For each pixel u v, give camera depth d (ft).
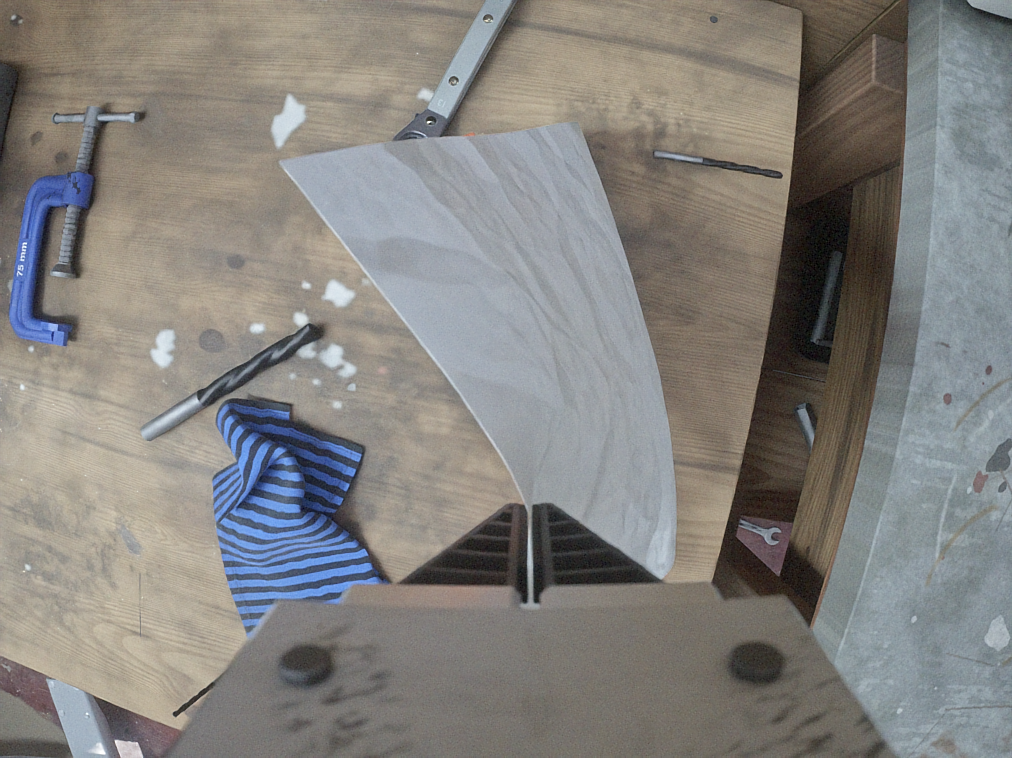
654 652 0.207
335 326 1.229
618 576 0.342
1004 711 0.933
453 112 1.174
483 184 0.642
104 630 1.293
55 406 1.263
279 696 0.182
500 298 0.525
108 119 1.185
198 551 1.268
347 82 1.199
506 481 1.235
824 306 2.291
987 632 0.925
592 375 0.649
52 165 1.230
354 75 1.198
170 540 1.270
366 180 0.475
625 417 0.748
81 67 1.214
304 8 1.192
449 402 1.230
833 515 1.613
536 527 0.438
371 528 1.250
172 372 1.247
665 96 1.180
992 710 0.934
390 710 0.179
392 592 0.295
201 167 1.219
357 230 0.435
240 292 1.232
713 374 1.209
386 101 1.199
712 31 1.167
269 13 1.195
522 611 0.239
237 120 1.210
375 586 0.301
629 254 1.202
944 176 0.883
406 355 1.227
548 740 0.165
